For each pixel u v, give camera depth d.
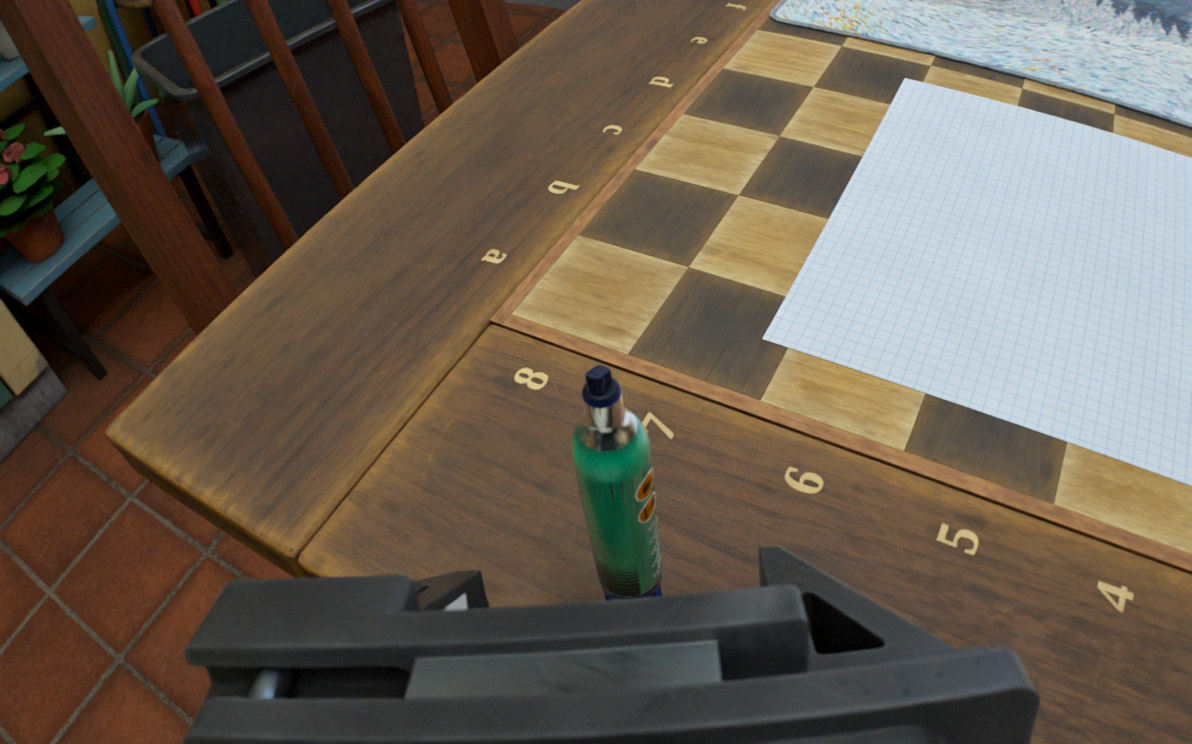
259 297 0.350
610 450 0.168
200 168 1.304
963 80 0.415
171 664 1.020
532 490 0.270
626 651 0.105
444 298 0.336
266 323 0.338
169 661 1.023
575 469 0.177
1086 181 0.350
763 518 0.255
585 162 0.390
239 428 0.300
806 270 0.326
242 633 0.111
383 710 0.095
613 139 0.401
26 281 1.226
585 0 0.516
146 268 1.611
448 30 2.176
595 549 0.200
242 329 0.337
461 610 0.112
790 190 0.362
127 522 1.184
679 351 0.305
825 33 0.459
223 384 0.317
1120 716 0.198
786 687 0.092
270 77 1.121
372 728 0.093
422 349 0.318
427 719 0.094
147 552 1.144
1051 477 0.252
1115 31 0.446
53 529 1.185
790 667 0.107
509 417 0.292
